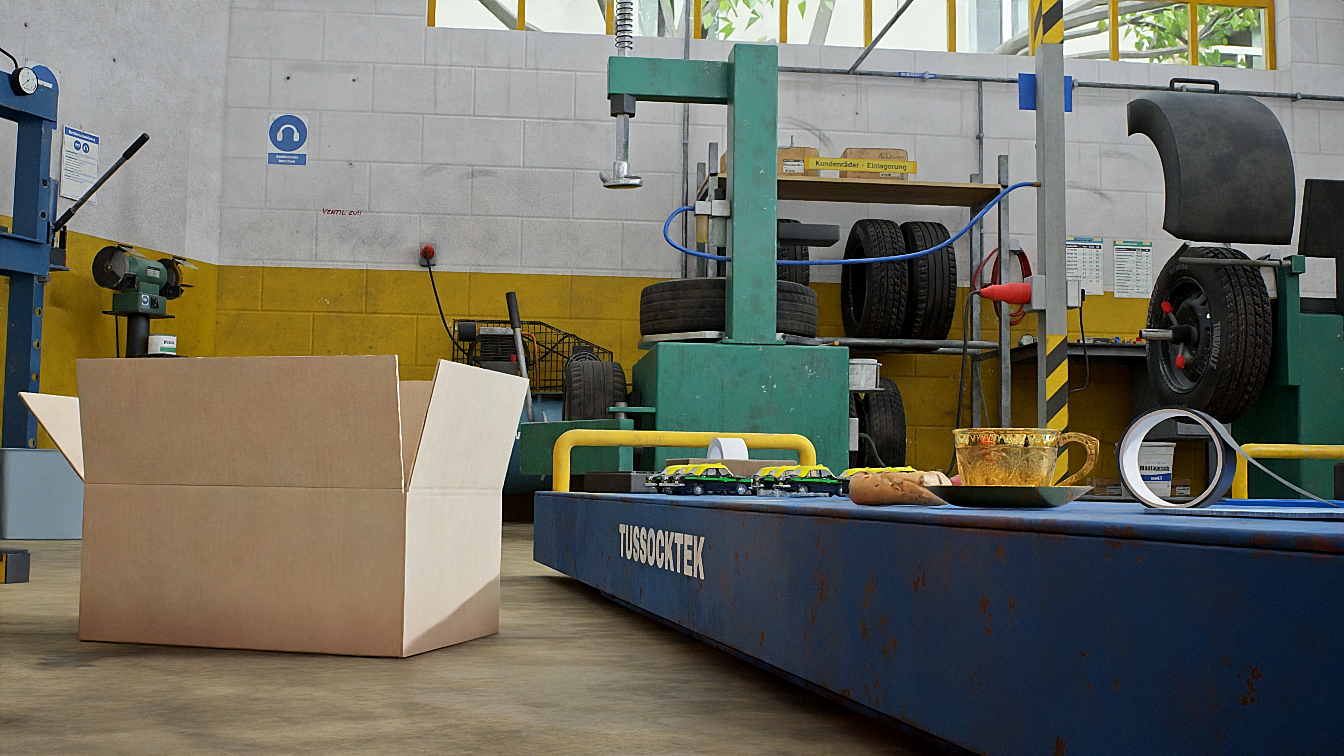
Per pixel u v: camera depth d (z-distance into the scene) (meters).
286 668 1.394
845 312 7.057
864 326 6.676
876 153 6.833
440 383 1.520
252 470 1.543
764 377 4.352
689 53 7.218
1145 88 7.420
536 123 7.104
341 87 7.010
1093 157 7.419
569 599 2.293
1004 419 6.681
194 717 1.095
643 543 1.796
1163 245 7.426
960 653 0.855
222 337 6.857
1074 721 0.717
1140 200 7.430
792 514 1.205
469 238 7.025
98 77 6.119
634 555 1.850
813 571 1.134
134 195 6.328
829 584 1.095
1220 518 0.803
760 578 1.280
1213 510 0.844
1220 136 4.692
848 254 7.028
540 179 7.086
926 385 7.227
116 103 6.223
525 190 7.073
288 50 6.994
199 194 6.753
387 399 1.495
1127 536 0.676
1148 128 4.909
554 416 6.517
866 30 7.488
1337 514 0.738
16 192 5.222
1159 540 0.651
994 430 1.059
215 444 1.551
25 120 5.235
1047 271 4.441
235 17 6.977
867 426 6.571
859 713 1.168
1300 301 4.876
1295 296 4.811
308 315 6.910
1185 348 5.096
